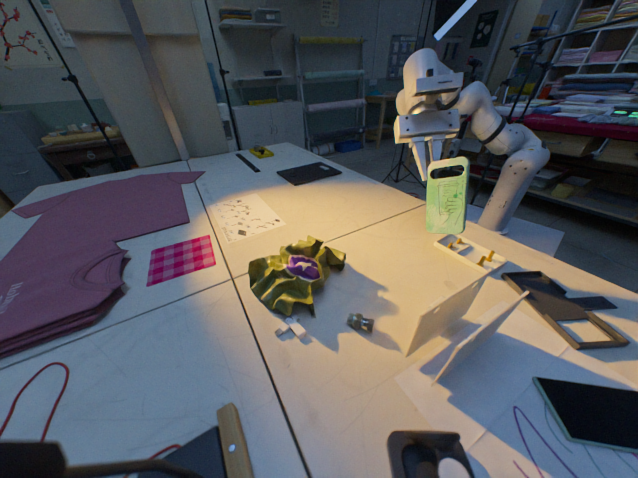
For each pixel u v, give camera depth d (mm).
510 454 269
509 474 256
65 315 420
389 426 296
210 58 2728
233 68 2886
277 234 672
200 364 373
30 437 305
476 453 271
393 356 369
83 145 2161
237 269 556
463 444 278
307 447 283
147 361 381
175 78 1396
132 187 1031
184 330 426
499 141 778
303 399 326
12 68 2086
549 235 882
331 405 318
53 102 2307
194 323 437
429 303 449
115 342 413
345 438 289
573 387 314
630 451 262
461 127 2292
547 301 434
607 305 421
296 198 866
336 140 4173
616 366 341
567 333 372
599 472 254
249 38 2811
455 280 494
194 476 224
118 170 2842
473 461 266
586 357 353
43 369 377
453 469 212
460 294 330
